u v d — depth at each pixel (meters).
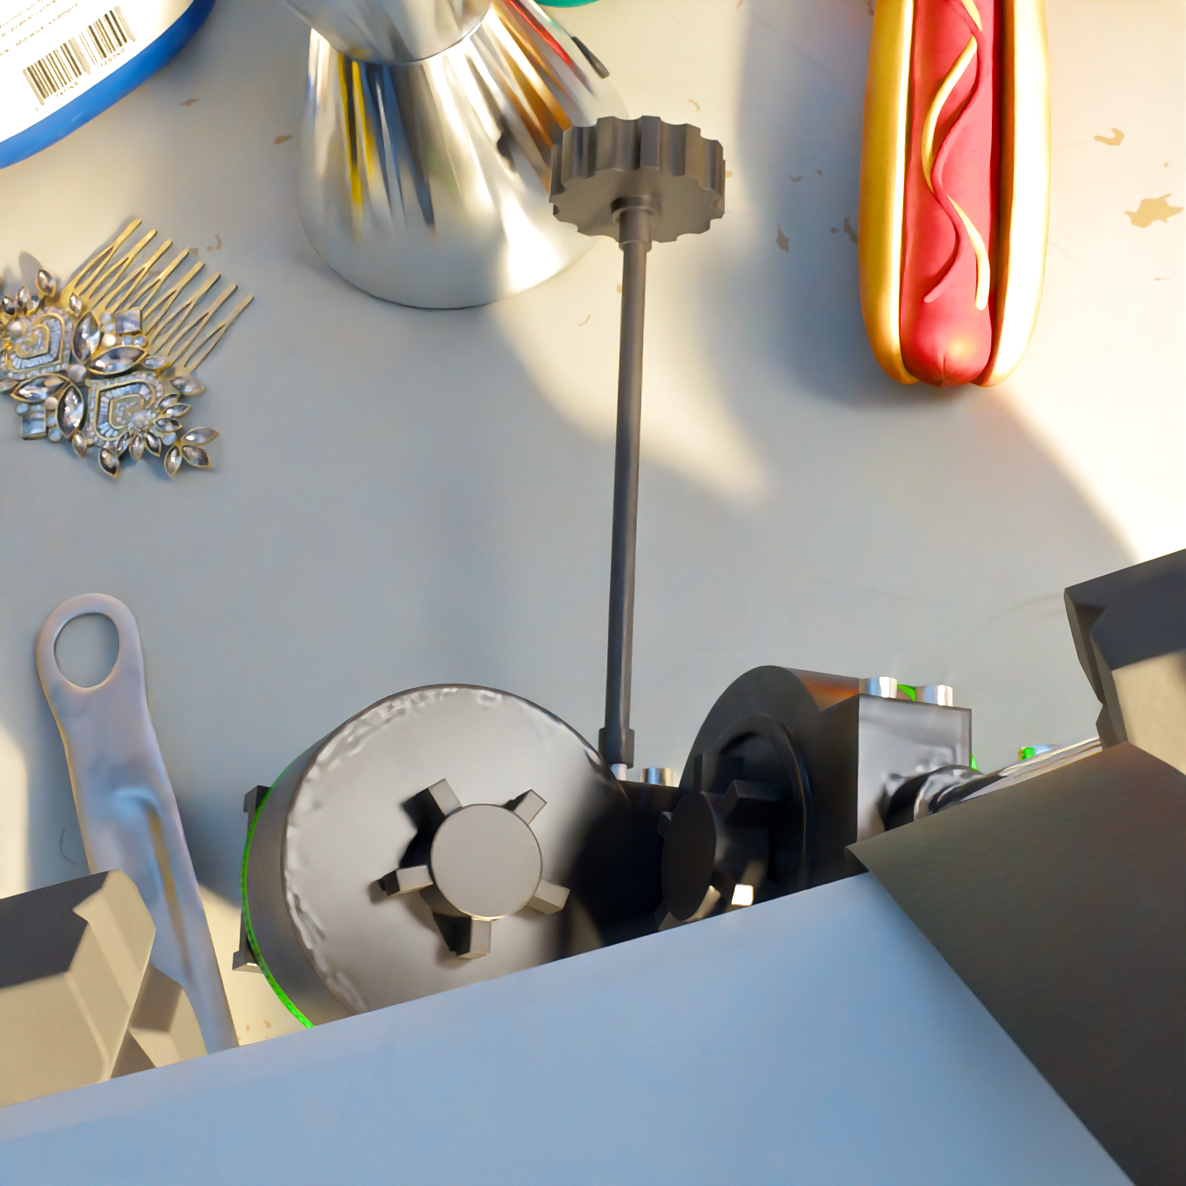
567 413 0.615
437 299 0.629
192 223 0.657
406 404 0.623
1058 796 0.099
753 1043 0.089
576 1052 0.092
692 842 0.478
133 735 0.584
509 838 0.495
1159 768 0.097
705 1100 0.086
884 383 0.606
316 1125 0.093
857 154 0.636
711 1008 0.092
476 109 0.587
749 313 0.620
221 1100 0.097
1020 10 0.612
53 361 0.643
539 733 0.517
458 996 0.101
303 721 0.589
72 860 0.582
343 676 0.593
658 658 0.583
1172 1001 0.074
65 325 0.646
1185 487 0.582
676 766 0.571
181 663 0.600
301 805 0.492
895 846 0.100
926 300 0.578
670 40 0.660
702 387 0.613
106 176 0.669
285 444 0.623
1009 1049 0.083
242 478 0.620
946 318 0.575
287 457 0.621
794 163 0.637
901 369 0.584
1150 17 0.642
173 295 0.646
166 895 0.558
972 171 0.593
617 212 0.577
